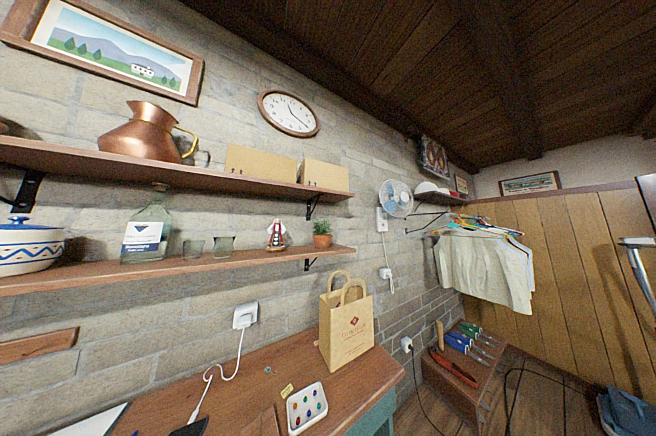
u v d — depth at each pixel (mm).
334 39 676
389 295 887
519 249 953
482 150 1655
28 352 291
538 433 708
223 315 464
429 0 558
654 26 628
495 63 714
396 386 813
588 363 884
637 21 613
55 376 306
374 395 364
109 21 415
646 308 765
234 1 539
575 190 964
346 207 802
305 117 723
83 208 355
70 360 317
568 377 934
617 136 1331
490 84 886
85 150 255
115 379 344
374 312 806
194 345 420
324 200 685
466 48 708
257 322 511
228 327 466
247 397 358
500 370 1013
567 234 979
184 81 492
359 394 365
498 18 560
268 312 532
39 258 261
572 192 973
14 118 323
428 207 1325
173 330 403
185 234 443
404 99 994
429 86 901
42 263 267
